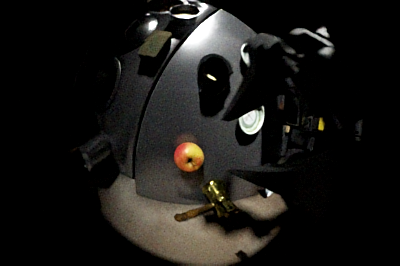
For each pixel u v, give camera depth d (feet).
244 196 1.053
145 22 0.376
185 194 0.662
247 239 0.277
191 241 0.225
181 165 0.443
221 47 0.603
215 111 0.662
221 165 0.757
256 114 0.788
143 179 0.496
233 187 0.889
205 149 0.674
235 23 0.605
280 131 1.091
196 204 0.731
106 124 0.449
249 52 0.174
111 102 0.460
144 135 0.489
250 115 0.763
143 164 0.496
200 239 0.273
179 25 0.564
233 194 0.925
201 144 0.656
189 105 0.586
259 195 1.228
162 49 0.536
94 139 0.261
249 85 0.209
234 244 0.224
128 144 0.581
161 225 0.291
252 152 0.893
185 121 0.590
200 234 0.338
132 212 0.235
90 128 0.311
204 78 0.596
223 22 0.559
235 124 0.747
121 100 0.513
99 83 0.386
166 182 0.580
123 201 0.266
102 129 0.422
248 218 0.639
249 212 0.761
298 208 0.613
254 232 0.373
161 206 0.517
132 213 0.224
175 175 0.606
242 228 0.464
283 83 0.210
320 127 0.545
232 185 0.873
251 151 0.883
